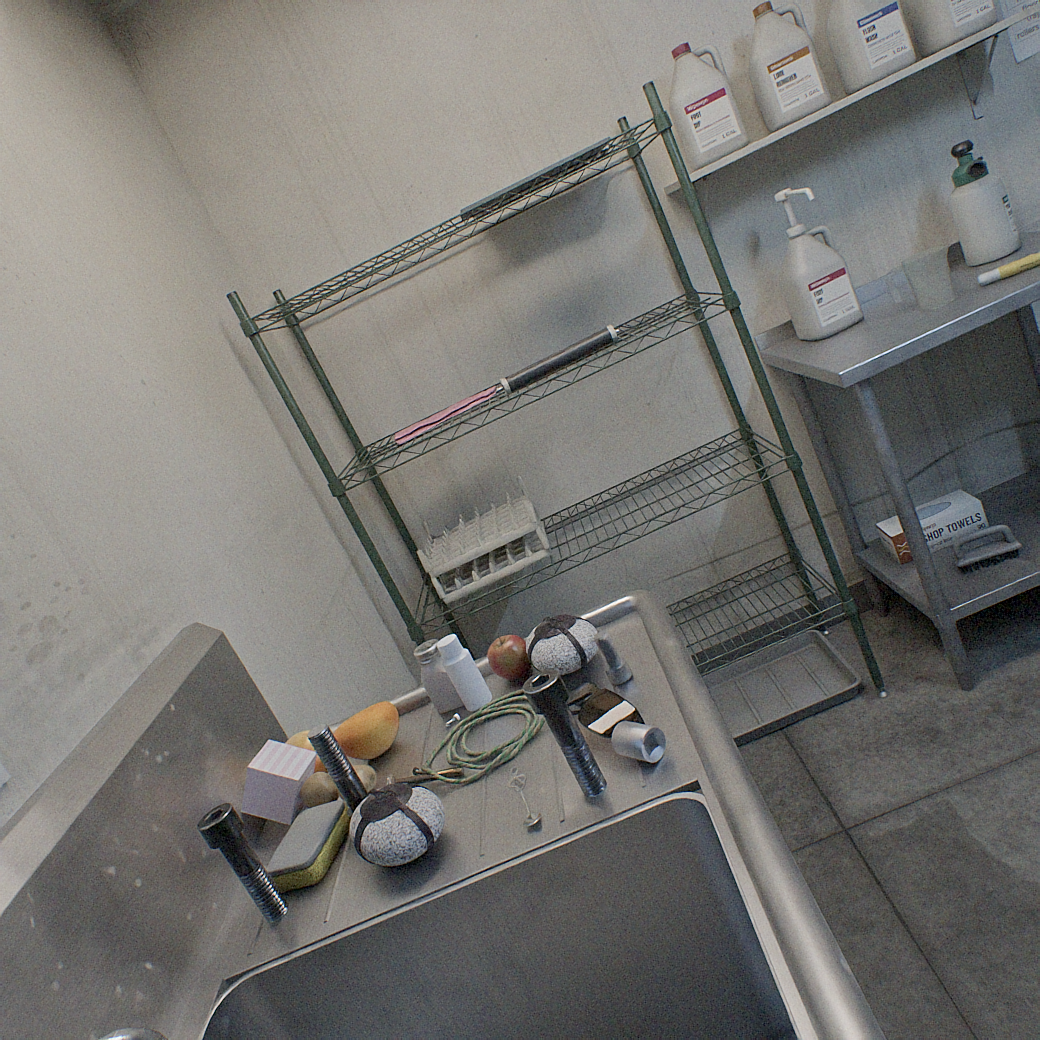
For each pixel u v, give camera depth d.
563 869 0.830
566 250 2.366
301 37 2.205
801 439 2.530
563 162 1.888
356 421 2.475
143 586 1.209
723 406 2.496
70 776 0.874
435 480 2.529
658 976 0.866
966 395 2.510
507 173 2.308
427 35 2.213
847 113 2.294
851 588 2.656
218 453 1.666
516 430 2.497
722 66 2.129
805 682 2.470
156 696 1.055
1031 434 2.547
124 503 1.257
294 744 1.189
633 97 2.267
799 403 2.421
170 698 1.063
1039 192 2.364
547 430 2.499
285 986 0.857
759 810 0.720
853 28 2.068
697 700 0.909
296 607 1.702
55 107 1.645
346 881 0.933
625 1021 0.879
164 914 0.884
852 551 2.549
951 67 2.272
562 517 2.572
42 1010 0.698
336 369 2.434
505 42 2.223
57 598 1.021
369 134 2.272
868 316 2.231
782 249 2.383
